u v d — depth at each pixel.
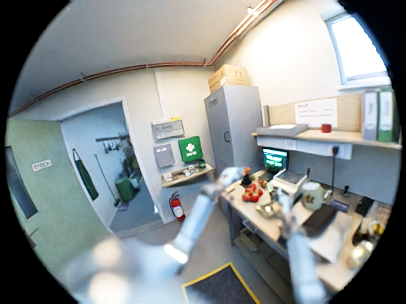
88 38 0.452
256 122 1.028
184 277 0.789
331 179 0.561
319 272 0.180
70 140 1.193
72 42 0.393
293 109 0.721
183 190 1.656
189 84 1.455
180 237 0.333
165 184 1.278
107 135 2.562
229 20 0.671
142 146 1.344
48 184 0.589
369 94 0.184
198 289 0.657
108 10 0.330
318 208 0.389
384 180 0.217
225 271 0.803
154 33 0.693
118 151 3.090
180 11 0.530
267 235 0.436
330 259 0.182
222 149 1.147
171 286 0.068
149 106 1.304
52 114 0.786
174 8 0.493
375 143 0.197
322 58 0.418
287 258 0.348
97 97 1.027
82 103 0.957
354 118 0.354
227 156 1.087
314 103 0.562
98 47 0.588
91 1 0.212
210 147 1.728
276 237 0.402
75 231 0.711
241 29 0.788
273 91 0.861
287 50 0.601
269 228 0.462
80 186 1.044
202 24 0.700
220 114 1.000
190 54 1.144
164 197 1.552
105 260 0.070
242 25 0.673
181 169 1.584
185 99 1.469
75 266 0.051
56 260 0.330
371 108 0.192
